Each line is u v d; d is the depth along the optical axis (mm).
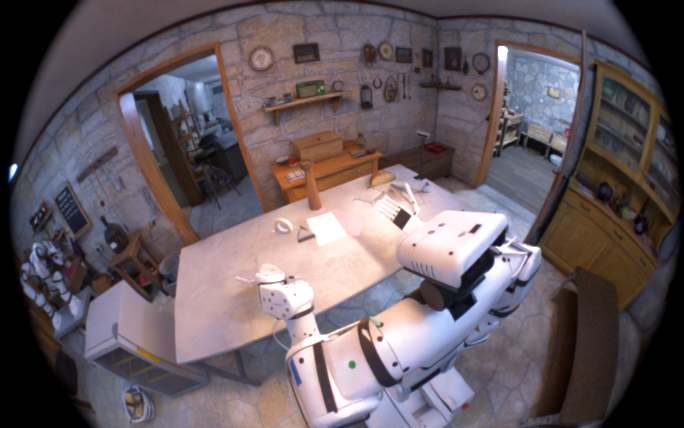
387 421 553
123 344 407
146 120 1913
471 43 1590
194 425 566
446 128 2572
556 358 587
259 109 1556
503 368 817
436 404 575
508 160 3142
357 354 211
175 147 2266
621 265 500
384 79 1964
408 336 211
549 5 394
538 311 1041
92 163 803
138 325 612
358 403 173
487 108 1872
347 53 1629
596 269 787
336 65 1655
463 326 225
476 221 207
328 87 1747
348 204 1193
